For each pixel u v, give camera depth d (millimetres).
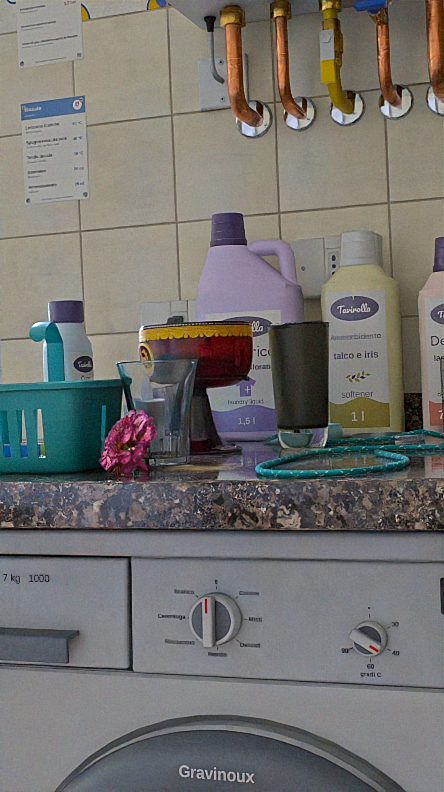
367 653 924
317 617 952
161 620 1000
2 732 1058
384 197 1479
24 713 1050
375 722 938
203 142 1561
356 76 1486
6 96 1661
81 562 1029
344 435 1394
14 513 971
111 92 1605
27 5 1644
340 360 1392
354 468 900
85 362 1267
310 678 952
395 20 1467
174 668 994
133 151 1596
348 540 937
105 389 1075
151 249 1592
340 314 1389
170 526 923
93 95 1614
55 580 1037
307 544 949
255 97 1533
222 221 1428
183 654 991
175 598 996
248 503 900
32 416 1040
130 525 935
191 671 988
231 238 1425
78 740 1032
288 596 962
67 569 1033
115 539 1008
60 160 1634
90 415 1047
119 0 1596
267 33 1525
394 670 929
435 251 1372
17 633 1023
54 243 1643
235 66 1453
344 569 947
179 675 999
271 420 1396
